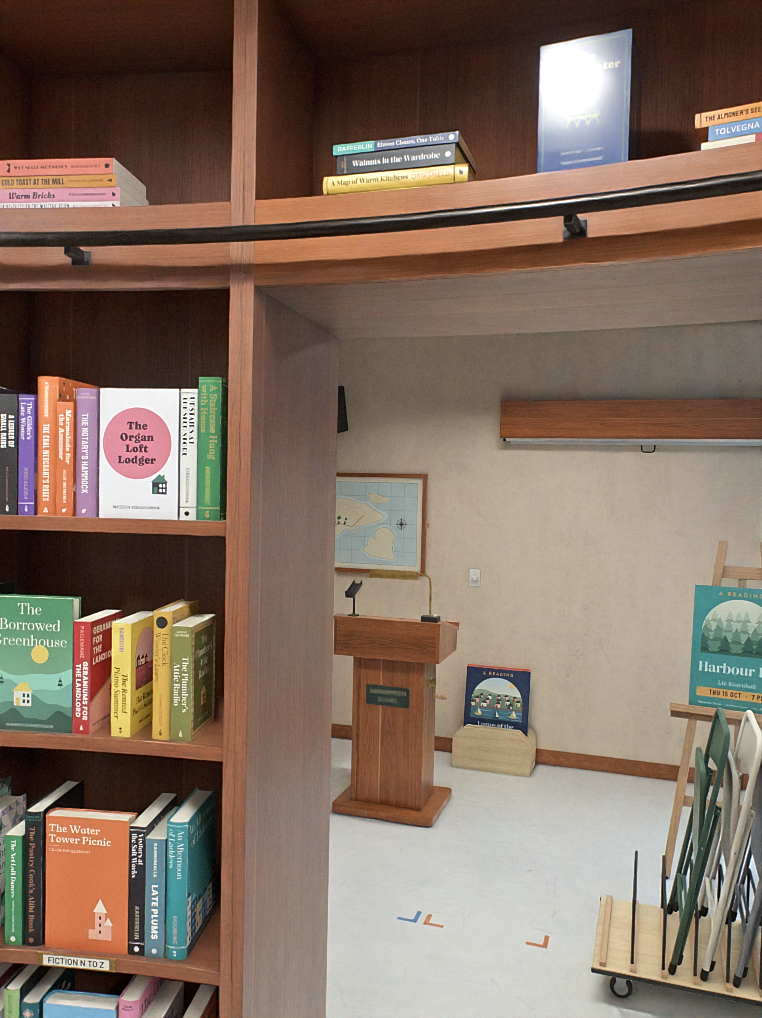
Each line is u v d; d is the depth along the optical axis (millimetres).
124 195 1427
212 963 1424
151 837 1435
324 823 1842
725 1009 2920
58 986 1541
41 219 1401
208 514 1395
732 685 3899
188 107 1671
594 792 4941
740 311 1467
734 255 1111
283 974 1593
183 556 1703
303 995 1724
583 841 4263
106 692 1503
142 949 1442
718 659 3946
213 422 1389
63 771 1749
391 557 5697
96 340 1709
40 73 1687
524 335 5381
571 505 5316
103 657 1487
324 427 1755
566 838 4295
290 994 1639
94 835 1445
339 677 5854
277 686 1512
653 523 5161
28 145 1701
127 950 1446
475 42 1530
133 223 1382
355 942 3292
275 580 1486
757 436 4855
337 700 5864
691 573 5099
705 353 5039
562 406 5203
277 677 1511
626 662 5235
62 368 1720
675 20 1394
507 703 5346
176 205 1369
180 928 1431
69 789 1569
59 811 1481
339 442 5806
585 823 4489
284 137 1465
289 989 1632
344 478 5790
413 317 1585
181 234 1297
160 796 1570
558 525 5345
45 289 1409
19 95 1664
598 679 5292
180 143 1675
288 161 1489
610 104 1195
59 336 1718
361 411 5749
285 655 1551
